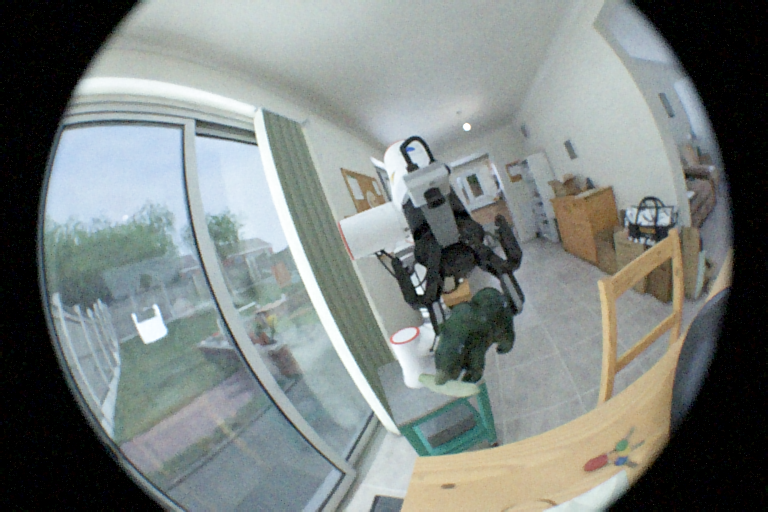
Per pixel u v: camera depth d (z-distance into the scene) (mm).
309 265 917
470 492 147
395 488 550
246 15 417
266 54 744
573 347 950
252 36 569
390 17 765
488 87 1891
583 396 577
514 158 3565
